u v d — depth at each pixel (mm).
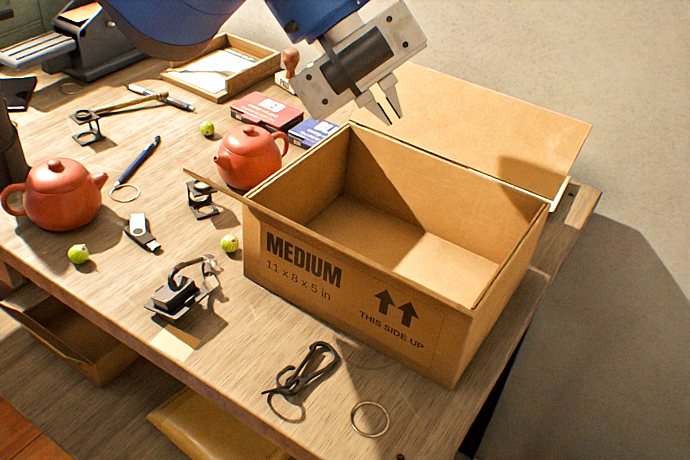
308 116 1018
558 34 861
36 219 731
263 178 828
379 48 591
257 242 673
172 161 887
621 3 795
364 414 594
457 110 757
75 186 727
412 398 613
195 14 545
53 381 1390
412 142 756
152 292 692
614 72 845
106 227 768
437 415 600
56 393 1367
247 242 683
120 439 1297
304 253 637
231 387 605
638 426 1137
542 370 1198
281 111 980
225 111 1007
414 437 580
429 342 601
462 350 582
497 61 931
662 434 1114
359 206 837
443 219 780
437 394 619
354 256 482
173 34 573
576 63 868
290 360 635
